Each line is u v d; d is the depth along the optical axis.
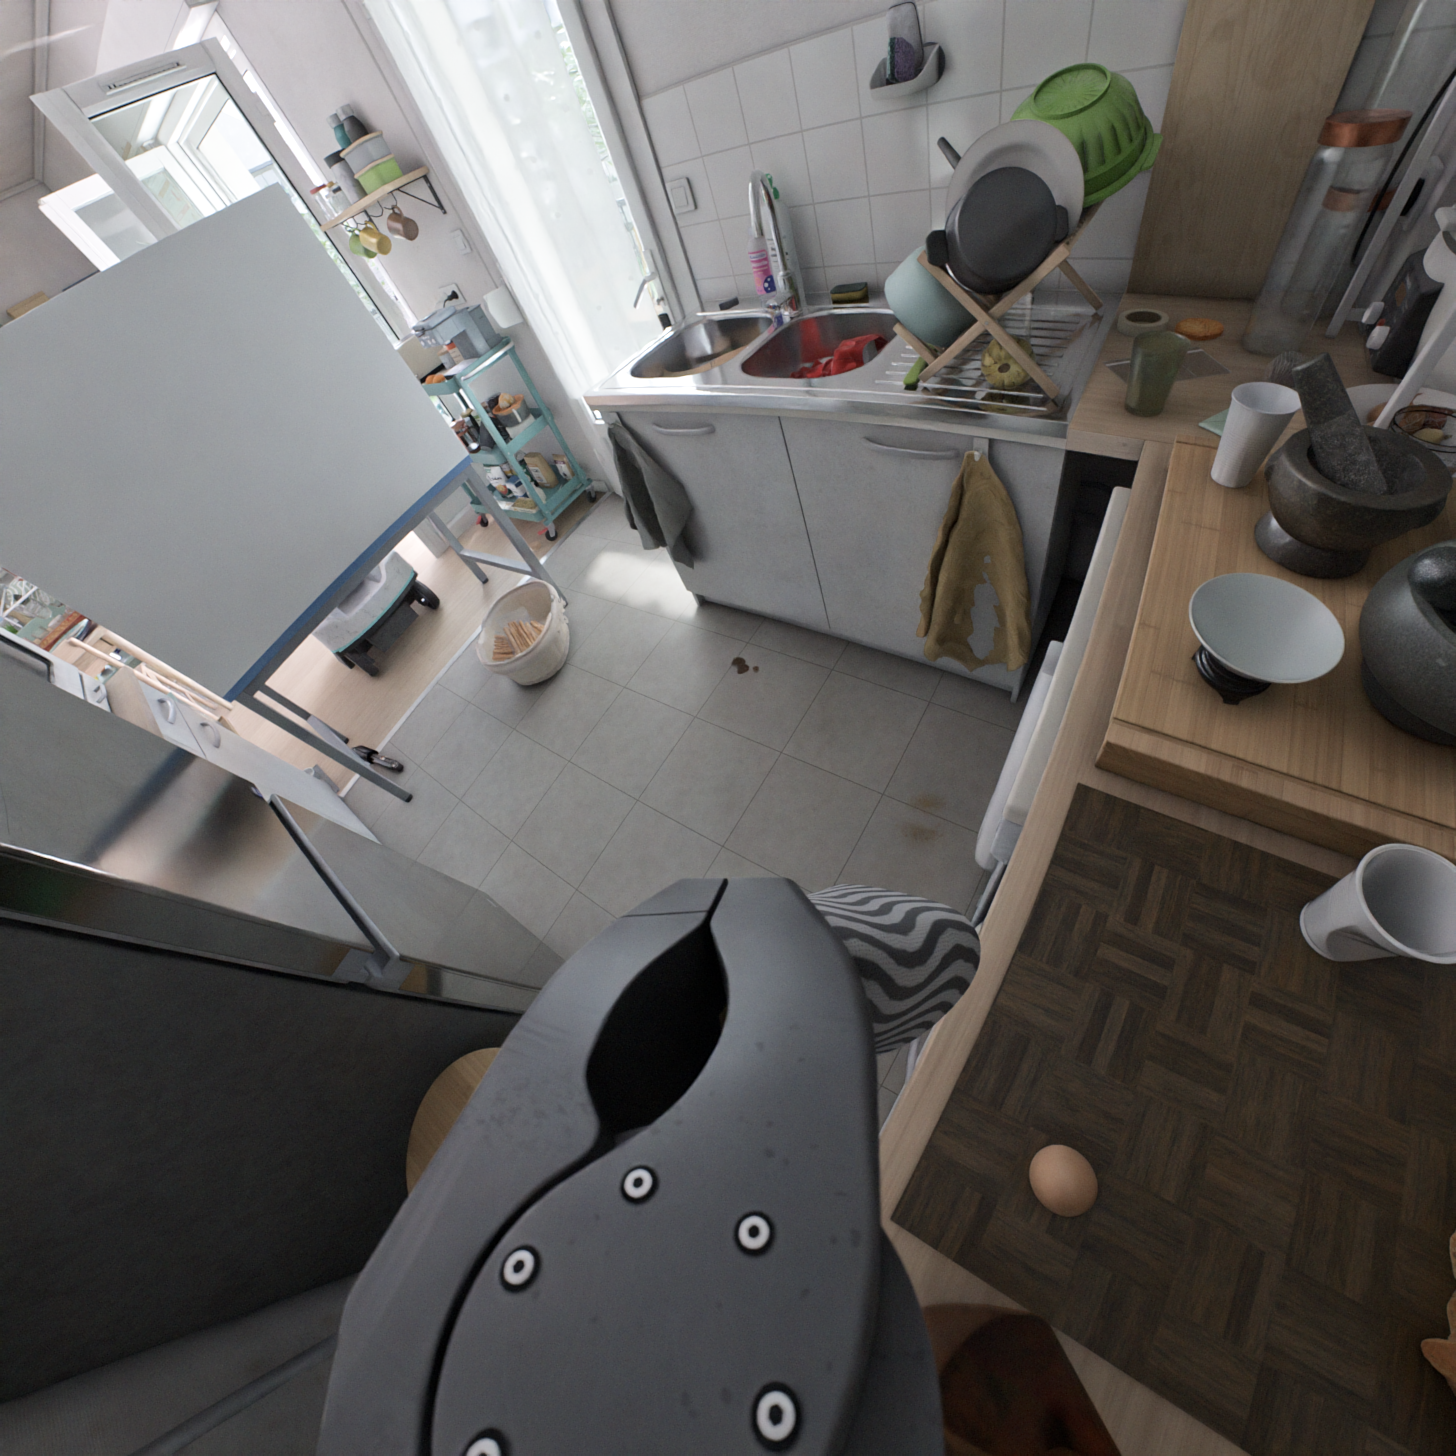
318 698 2.504
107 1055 0.428
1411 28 0.541
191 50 1.375
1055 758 0.495
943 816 1.417
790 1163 0.062
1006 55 0.783
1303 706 0.402
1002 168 0.635
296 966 0.579
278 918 0.556
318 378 1.244
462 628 2.441
